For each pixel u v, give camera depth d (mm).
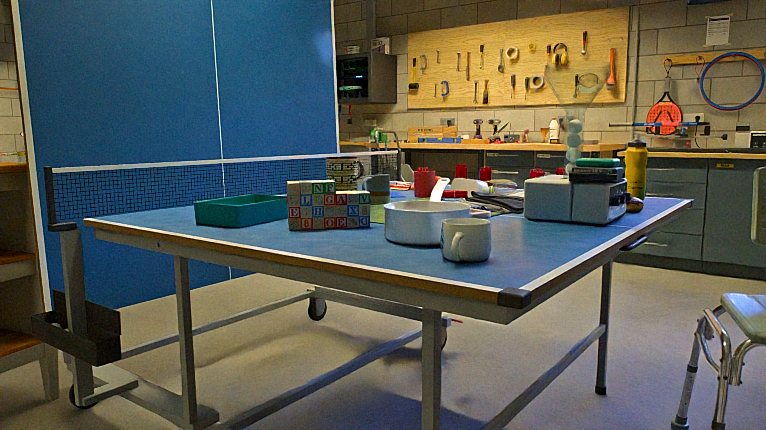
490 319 943
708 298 3485
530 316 3168
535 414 2073
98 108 2034
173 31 2254
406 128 6085
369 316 3182
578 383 2325
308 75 2859
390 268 1066
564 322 3065
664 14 4510
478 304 953
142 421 2035
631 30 4666
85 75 1992
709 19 4332
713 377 2372
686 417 1940
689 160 4017
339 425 2003
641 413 2075
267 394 2242
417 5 5822
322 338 2847
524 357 2595
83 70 1986
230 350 2696
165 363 2547
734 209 3891
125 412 2101
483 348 2706
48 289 1930
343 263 1108
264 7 2613
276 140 2712
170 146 2269
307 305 3389
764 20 4132
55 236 1940
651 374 2406
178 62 2278
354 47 6001
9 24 6363
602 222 1506
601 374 2218
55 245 1941
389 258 1150
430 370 1164
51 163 1918
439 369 1177
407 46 5953
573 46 4936
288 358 2598
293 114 2791
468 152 4965
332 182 1489
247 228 1511
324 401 2182
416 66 5895
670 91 4552
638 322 3058
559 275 1016
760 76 4188
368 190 1974
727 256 3950
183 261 1550
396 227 1292
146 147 2188
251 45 2565
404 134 6110
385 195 1967
